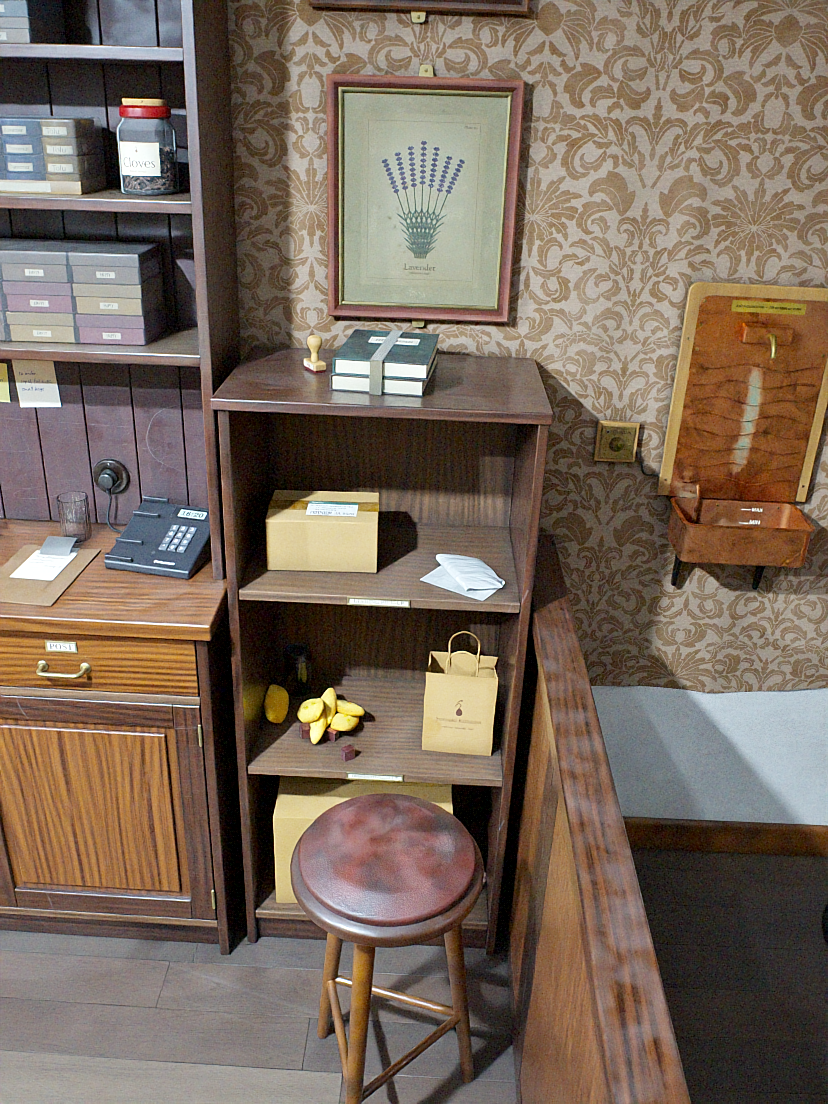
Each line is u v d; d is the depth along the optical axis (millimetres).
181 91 1747
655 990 1029
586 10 1690
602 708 2347
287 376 1758
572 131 1779
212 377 1734
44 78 1744
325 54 1736
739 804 2465
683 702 2332
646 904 2347
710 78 1727
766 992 2116
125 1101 1828
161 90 1753
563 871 1445
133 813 1986
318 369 1780
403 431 2024
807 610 2200
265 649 2139
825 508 2089
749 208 1828
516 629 1841
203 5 1528
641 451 2049
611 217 1836
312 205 1854
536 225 1856
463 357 1939
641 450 2048
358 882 1494
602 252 1866
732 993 2111
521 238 1867
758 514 2075
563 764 1385
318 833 1599
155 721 1877
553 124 1775
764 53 1709
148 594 1848
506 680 2002
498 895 2102
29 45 1510
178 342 1811
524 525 1784
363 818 1627
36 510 2132
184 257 1879
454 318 1907
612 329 1934
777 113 1752
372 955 1524
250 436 1842
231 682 2043
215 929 2164
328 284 1889
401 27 1712
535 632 1753
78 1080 1863
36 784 1962
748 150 1782
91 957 2137
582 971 1245
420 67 1730
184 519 2019
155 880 2068
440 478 2068
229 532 1735
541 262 1886
